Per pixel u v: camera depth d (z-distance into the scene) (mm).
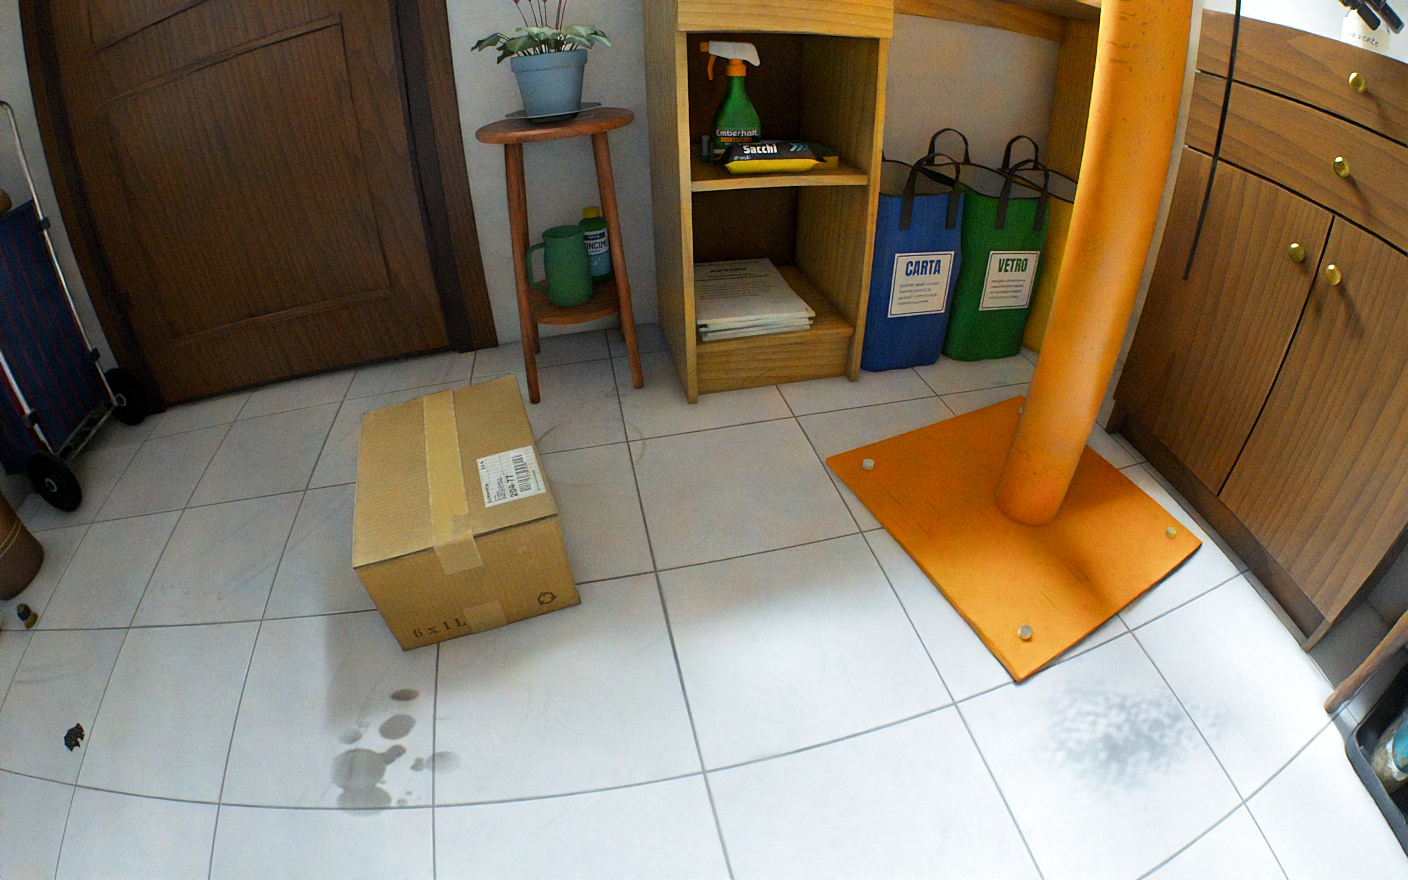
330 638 732
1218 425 776
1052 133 1314
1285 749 505
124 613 717
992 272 1152
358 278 1196
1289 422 634
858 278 1102
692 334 1083
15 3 513
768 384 1213
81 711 553
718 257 1369
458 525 678
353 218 1118
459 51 990
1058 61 1205
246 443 1101
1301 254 550
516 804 570
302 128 975
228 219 1026
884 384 1216
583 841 540
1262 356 670
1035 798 544
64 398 922
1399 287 416
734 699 682
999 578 792
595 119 923
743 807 572
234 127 921
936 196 1040
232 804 513
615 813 567
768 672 711
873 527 901
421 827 536
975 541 851
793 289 1305
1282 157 550
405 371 1308
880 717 652
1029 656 685
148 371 1147
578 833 547
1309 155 504
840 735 637
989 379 1230
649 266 1363
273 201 1040
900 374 1246
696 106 1154
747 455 1045
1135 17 450
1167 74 467
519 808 566
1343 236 487
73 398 954
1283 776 476
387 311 1259
